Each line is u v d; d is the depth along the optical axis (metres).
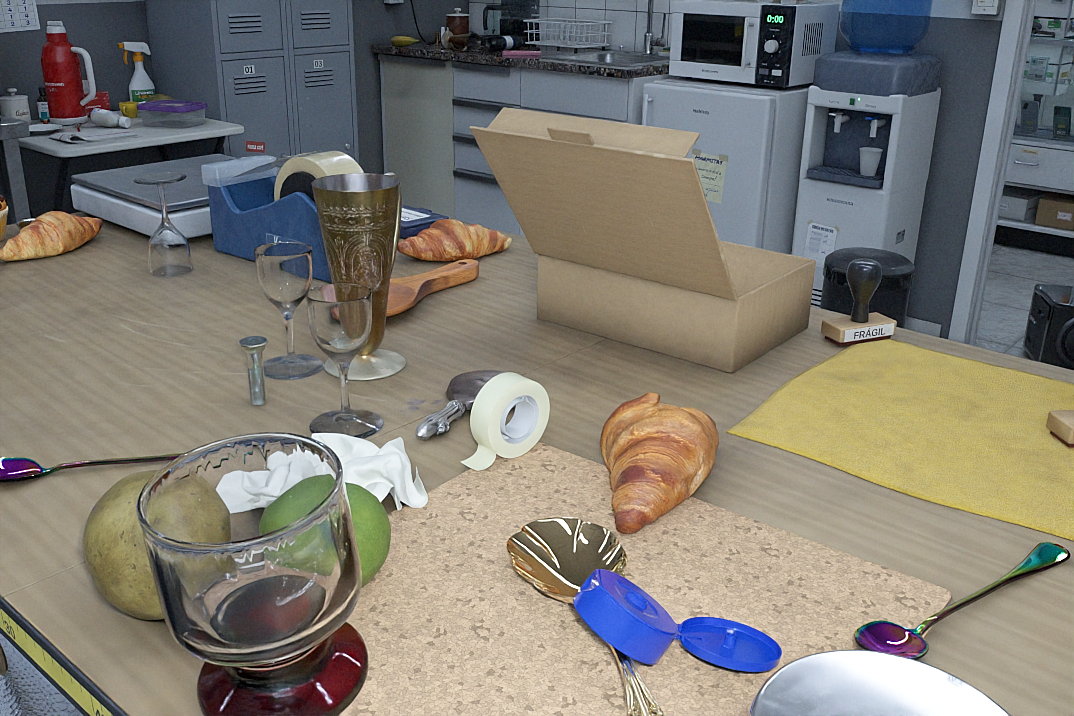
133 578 0.474
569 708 0.455
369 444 0.671
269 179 1.169
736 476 0.670
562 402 0.777
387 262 0.797
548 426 0.737
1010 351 3.410
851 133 3.216
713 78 3.312
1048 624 0.523
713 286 0.809
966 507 0.633
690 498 0.634
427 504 0.622
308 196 1.040
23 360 0.839
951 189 3.300
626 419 0.638
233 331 0.911
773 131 3.153
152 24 3.334
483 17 3.977
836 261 2.967
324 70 3.471
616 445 0.625
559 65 3.493
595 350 0.881
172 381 0.803
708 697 0.463
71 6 3.155
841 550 0.587
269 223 1.079
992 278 4.206
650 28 3.780
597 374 0.831
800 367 0.852
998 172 3.200
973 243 3.289
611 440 0.639
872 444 0.716
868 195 3.121
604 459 0.653
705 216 0.740
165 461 0.677
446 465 0.678
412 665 0.481
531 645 0.496
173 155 3.470
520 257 1.149
